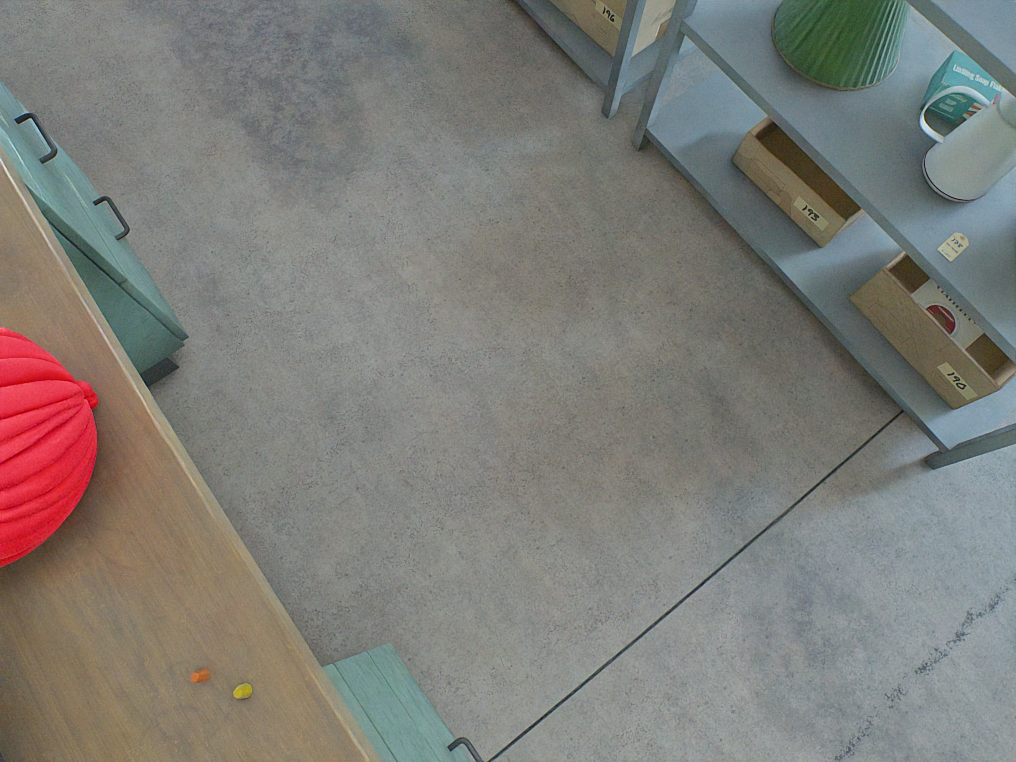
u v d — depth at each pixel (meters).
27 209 0.796
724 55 1.457
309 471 1.612
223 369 1.682
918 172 1.381
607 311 1.764
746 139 1.706
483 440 1.649
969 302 1.294
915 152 1.396
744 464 1.652
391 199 1.846
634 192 1.878
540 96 1.967
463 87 1.968
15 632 0.653
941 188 1.350
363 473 1.615
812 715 1.482
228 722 0.636
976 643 1.539
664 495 1.622
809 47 1.407
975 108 1.365
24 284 0.766
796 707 1.486
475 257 1.800
